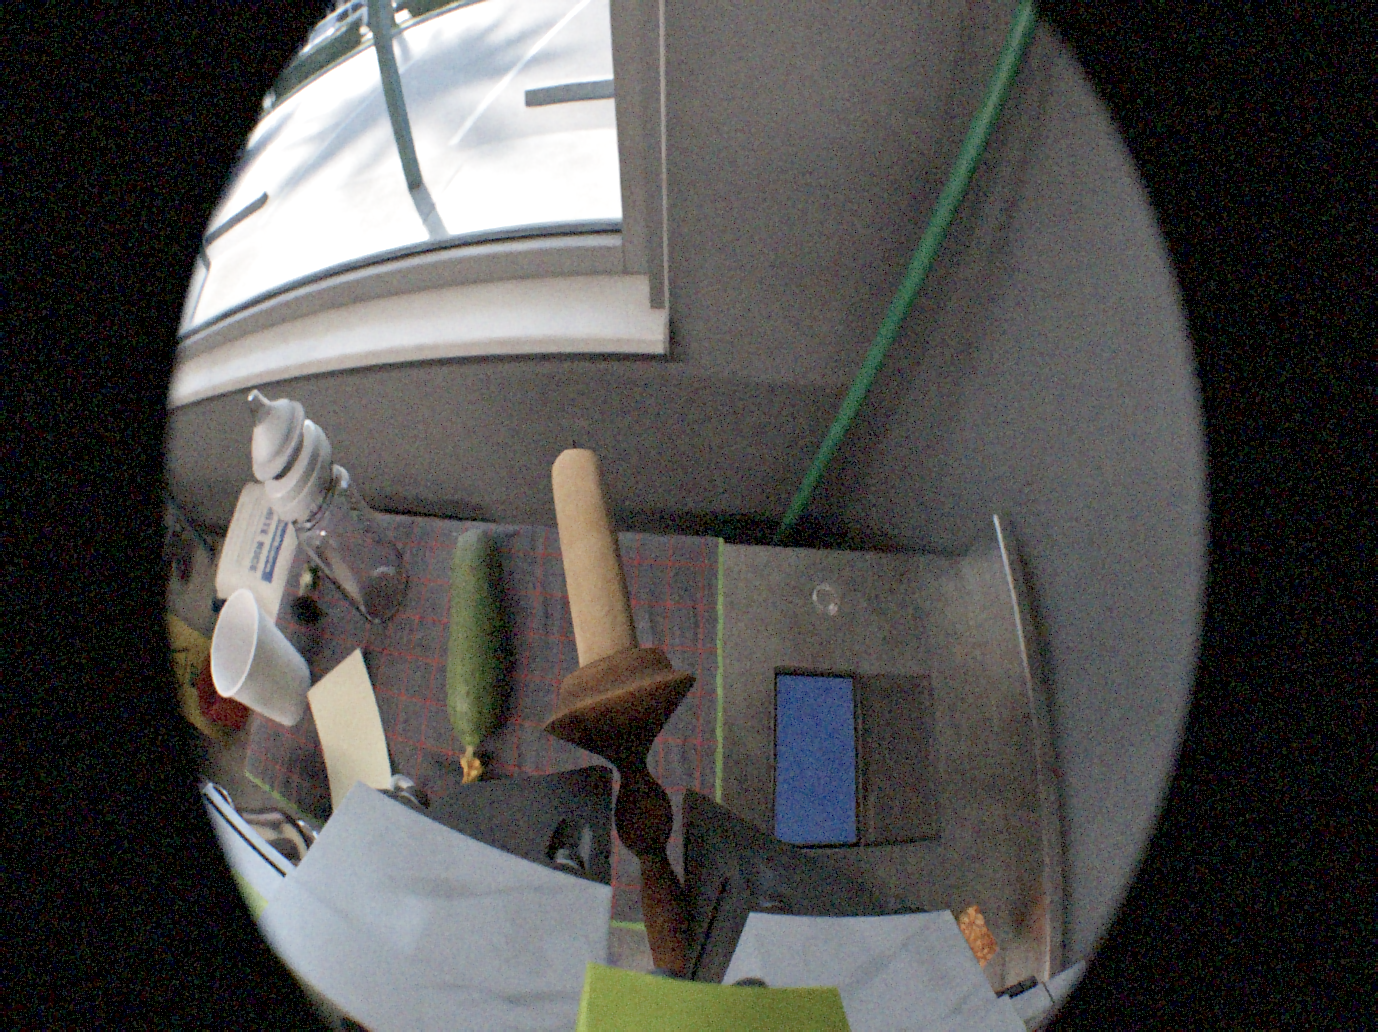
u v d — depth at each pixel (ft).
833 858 0.993
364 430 3.072
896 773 1.066
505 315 2.376
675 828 1.031
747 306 2.325
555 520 3.782
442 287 2.533
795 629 1.252
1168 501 0.593
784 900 0.239
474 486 3.514
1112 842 0.636
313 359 2.337
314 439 0.852
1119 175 0.624
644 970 0.885
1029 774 0.902
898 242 1.967
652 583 1.305
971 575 1.300
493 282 2.519
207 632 4.020
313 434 0.857
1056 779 0.907
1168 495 0.593
